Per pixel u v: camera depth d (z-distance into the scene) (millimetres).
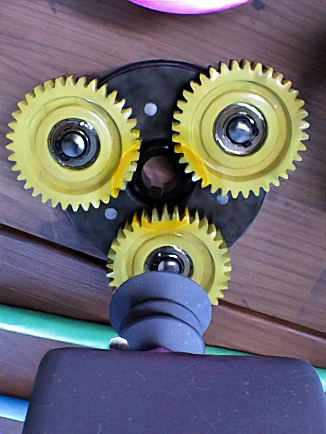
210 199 196
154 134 188
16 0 183
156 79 180
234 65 165
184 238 192
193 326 115
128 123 173
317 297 227
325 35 186
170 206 200
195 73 179
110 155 180
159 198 197
